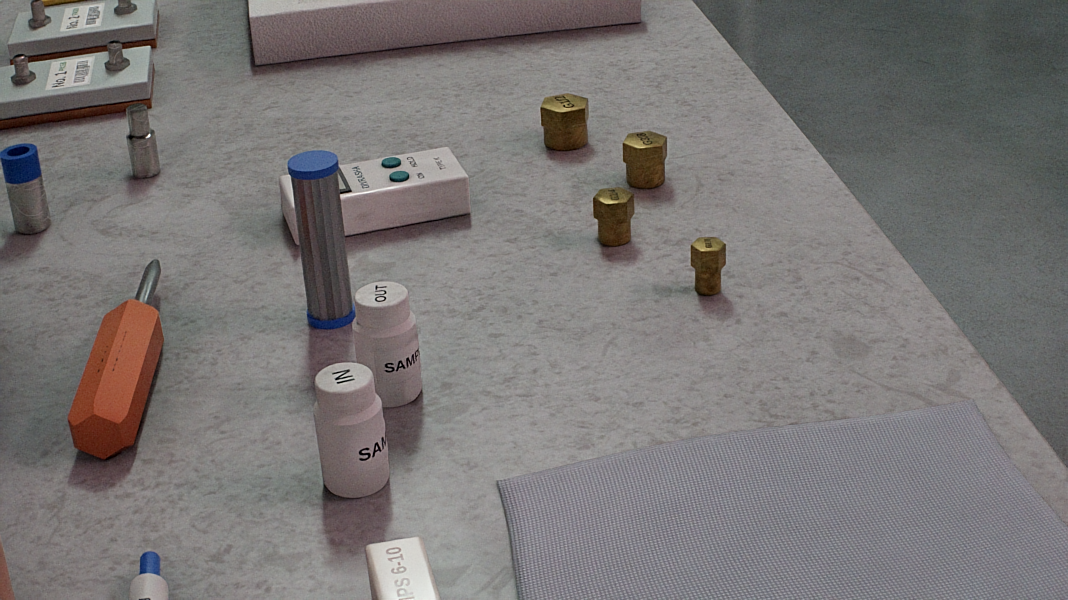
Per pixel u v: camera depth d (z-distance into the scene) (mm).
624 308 738
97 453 651
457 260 786
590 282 760
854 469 622
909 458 626
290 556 595
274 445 658
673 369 692
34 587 585
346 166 832
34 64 1009
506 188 851
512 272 772
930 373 679
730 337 712
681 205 824
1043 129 2827
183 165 900
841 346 701
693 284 754
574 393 680
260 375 705
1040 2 3406
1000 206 2574
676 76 973
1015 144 2776
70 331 747
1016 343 2214
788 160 865
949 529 587
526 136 907
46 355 729
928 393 666
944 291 2347
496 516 610
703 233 797
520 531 600
